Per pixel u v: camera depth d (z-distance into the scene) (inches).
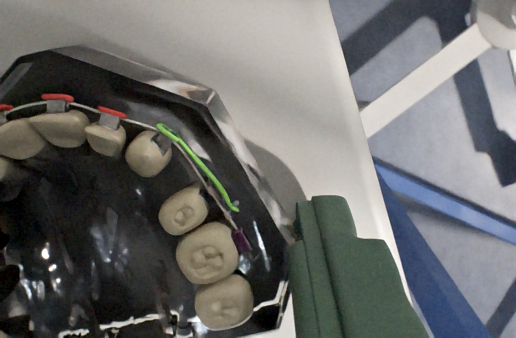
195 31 5.12
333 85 5.22
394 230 24.67
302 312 3.41
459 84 40.39
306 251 4.04
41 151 4.33
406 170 41.90
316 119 5.29
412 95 35.45
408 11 39.27
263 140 5.35
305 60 5.17
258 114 5.29
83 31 5.13
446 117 40.95
